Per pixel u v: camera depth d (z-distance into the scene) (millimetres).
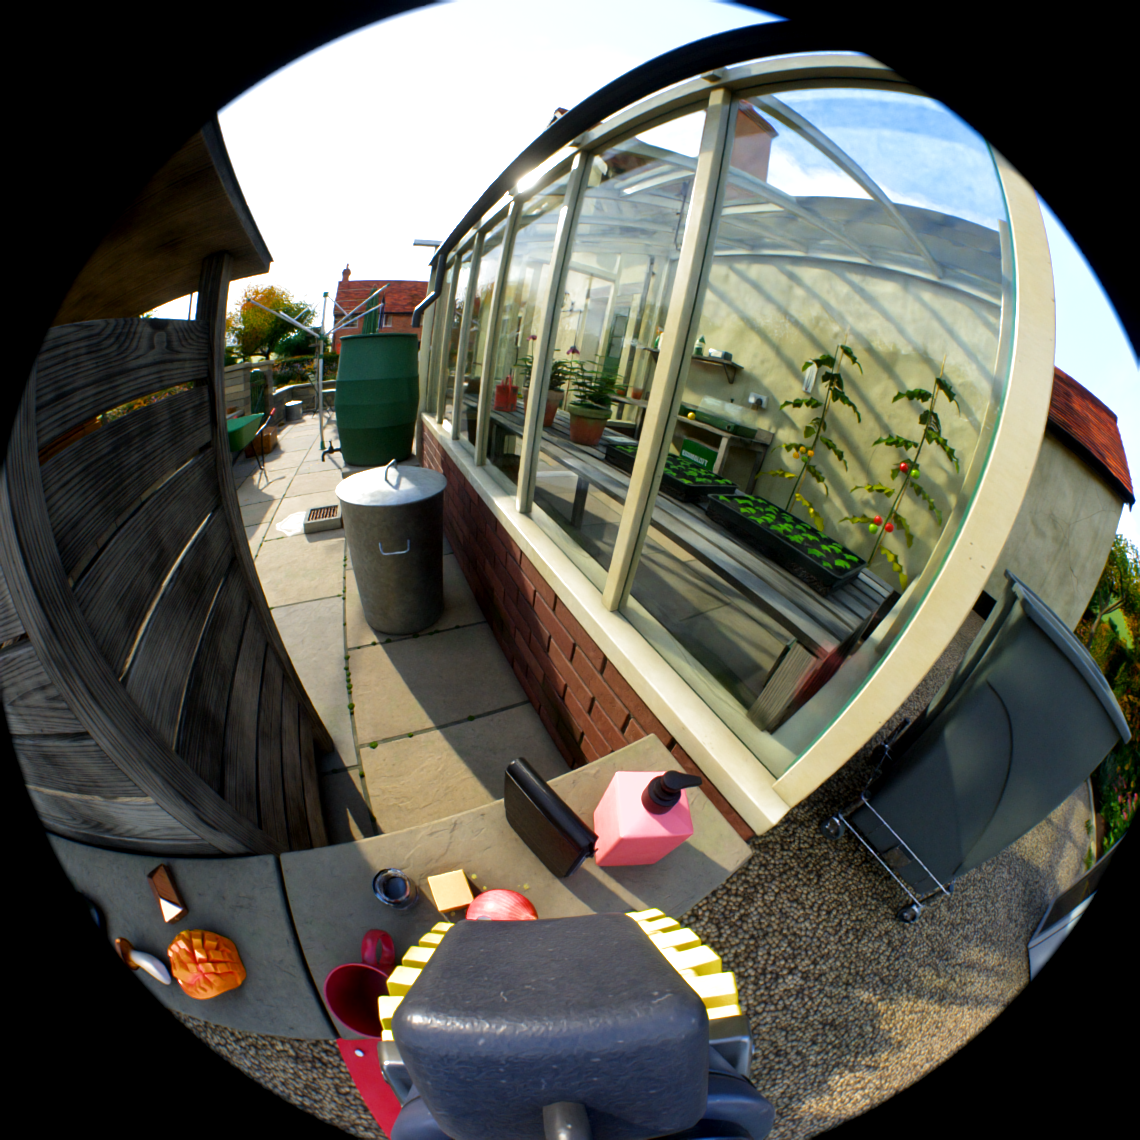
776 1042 250
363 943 169
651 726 640
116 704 101
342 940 197
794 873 681
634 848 309
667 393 522
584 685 846
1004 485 164
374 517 1033
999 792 329
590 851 265
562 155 529
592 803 429
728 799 474
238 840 220
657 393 531
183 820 156
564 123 376
